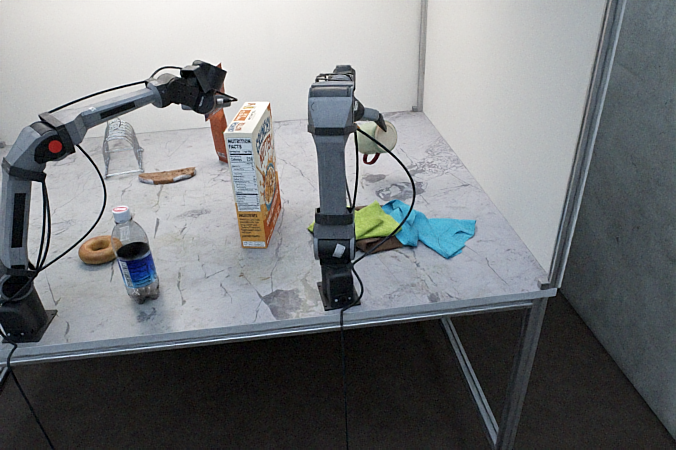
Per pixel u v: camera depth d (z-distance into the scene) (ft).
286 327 3.584
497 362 6.638
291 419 6.031
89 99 6.208
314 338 7.138
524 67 3.831
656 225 5.546
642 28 5.417
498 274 3.824
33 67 5.933
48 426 6.045
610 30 2.742
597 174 6.521
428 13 6.063
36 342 3.396
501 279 3.773
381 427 5.892
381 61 6.410
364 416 6.028
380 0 6.031
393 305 3.582
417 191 4.938
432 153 5.646
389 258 4.047
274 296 3.712
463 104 5.213
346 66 4.182
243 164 3.833
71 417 6.148
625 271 6.161
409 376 6.507
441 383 6.391
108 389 6.498
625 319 6.250
